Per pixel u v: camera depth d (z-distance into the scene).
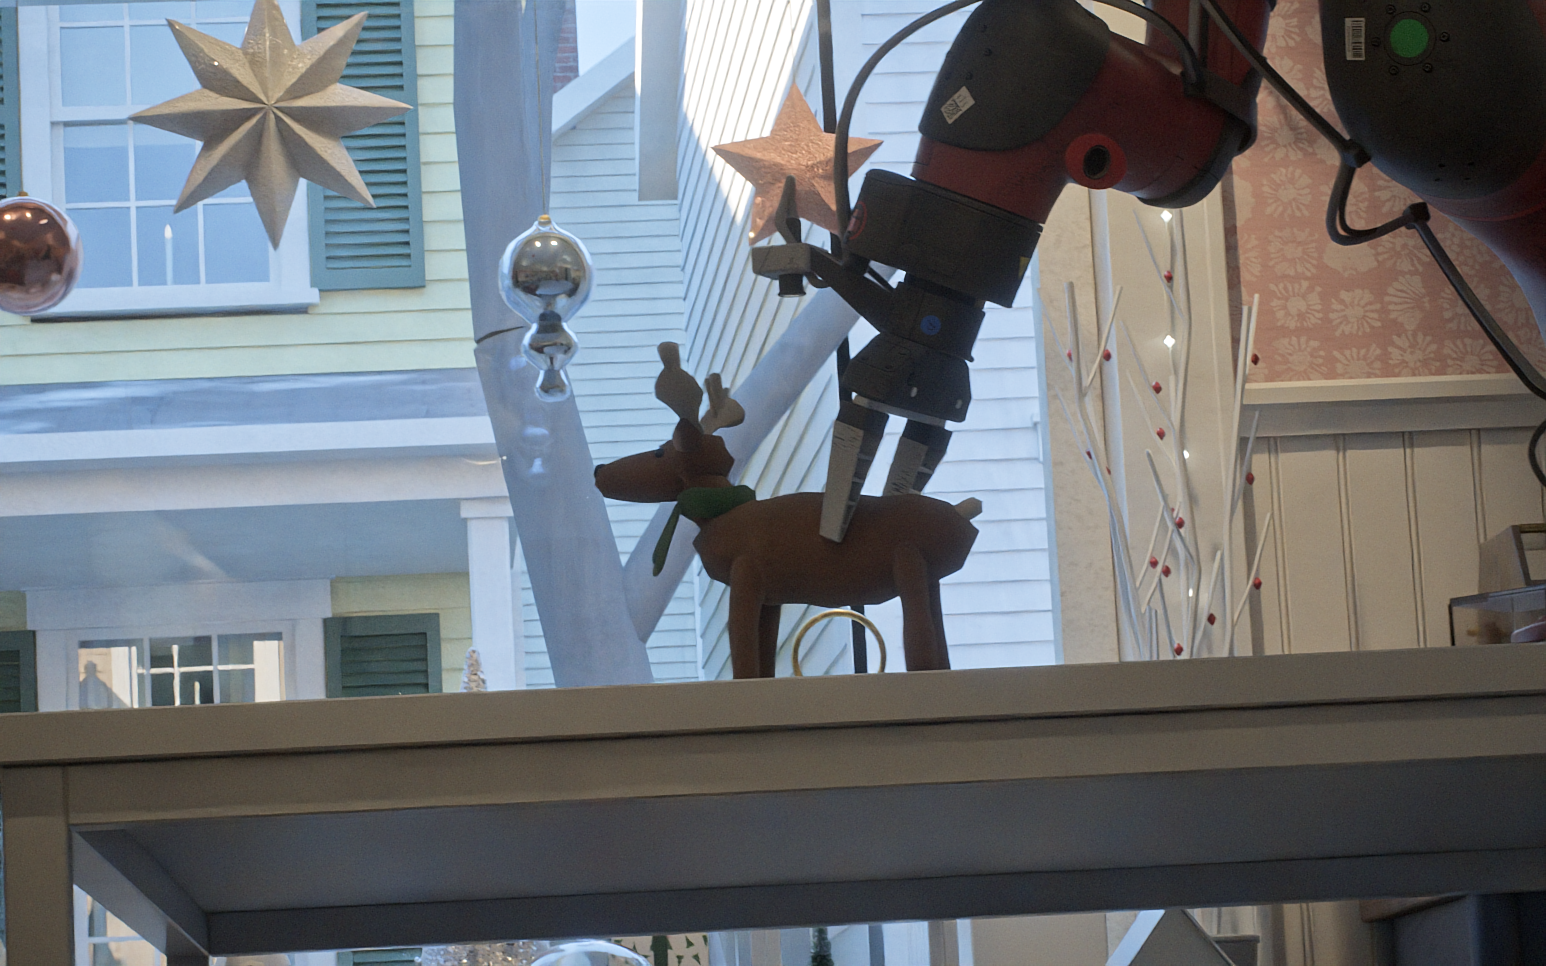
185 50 4.275
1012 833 3.342
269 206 4.252
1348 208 4.476
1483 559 4.237
